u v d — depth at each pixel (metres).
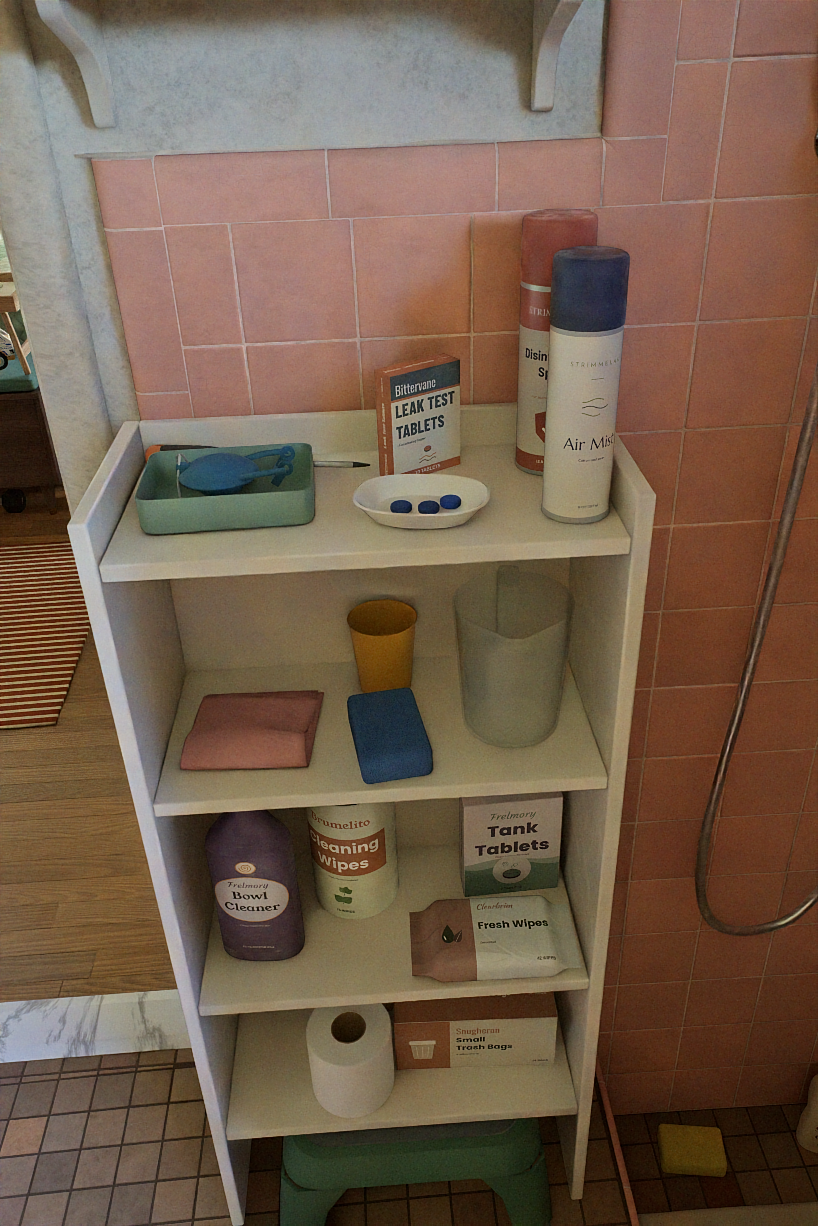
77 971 1.678
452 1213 1.327
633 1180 1.575
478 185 0.887
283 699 1.059
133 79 0.847
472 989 1.102
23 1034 1.572
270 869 1.059
